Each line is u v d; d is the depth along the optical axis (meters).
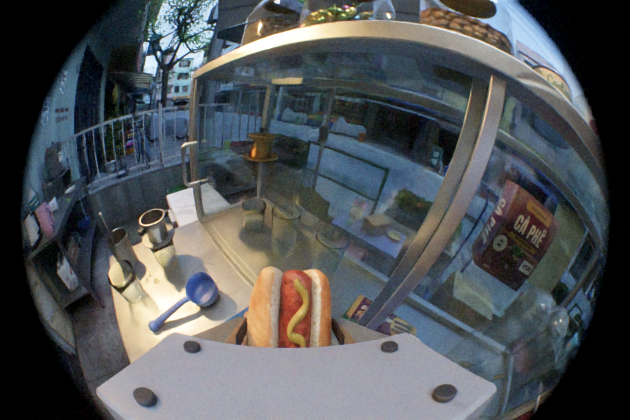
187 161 1.873
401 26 0.069
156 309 0.260
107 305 0.626
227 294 0.356
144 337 0.196
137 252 0.354
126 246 0.283
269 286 0.114
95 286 0.654
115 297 0.221
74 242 0.534
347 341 0.097
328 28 0.099
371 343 0.054
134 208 1.481
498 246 0.188
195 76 0.284
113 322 0.566
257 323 0.105
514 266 0.170
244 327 0.110
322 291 0.123
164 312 0.245
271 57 0.177
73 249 0.495
